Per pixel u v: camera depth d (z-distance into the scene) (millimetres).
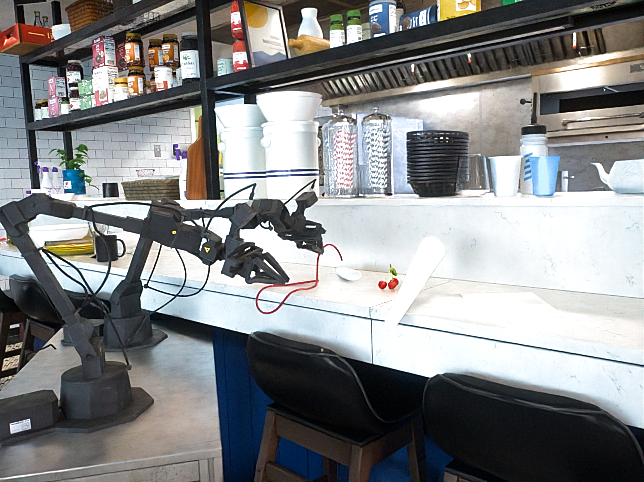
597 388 907
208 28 2132
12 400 1042
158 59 2634
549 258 1314
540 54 4000
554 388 955
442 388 1027
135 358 1445
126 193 2609
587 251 1256
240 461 2086
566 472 898
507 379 1011
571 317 1057
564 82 3647
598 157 3973
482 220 1418
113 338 1547
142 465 910
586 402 880
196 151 2195
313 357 1205
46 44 3029
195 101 2552
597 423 856
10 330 4334
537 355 969
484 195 1585
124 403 1101
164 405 1128
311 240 1441
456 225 1469
